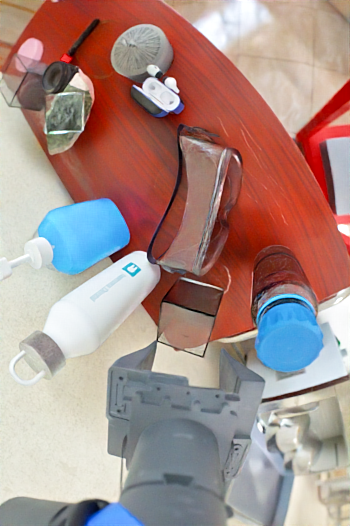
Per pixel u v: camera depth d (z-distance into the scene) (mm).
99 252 290
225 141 255
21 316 245
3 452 147
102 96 289
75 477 184
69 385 250
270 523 313
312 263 264
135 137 298
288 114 854
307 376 357
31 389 211
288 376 391
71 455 199
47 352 174
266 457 424
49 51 283
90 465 207
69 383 252
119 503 65
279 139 227
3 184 294
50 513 57
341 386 287
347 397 288
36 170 363
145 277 317
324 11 498
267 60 772
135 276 300
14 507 58
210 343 573
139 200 334
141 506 58
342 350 413
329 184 706
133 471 85
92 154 335
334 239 241
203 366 500
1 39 655
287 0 549
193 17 784
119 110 290
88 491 182
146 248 360
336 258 247
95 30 242
